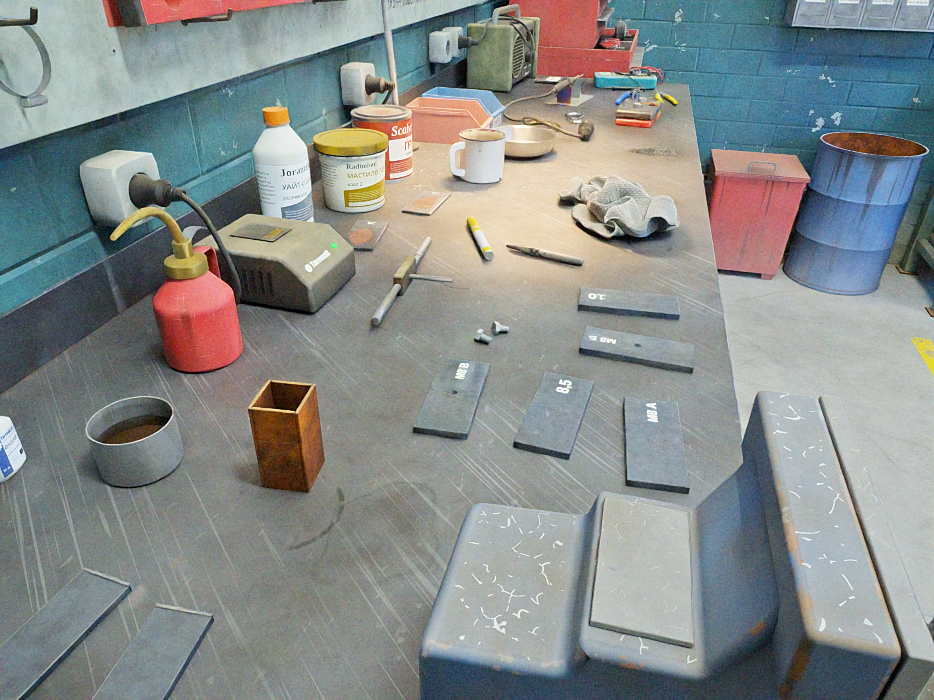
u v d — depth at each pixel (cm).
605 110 181.0
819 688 23.0
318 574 47.2
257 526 51.0
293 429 50.9
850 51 282.3
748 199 285.9
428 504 53.3
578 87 192.5
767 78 294.8
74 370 68.8
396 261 93.6
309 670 41.0
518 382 68.3
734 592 28.7
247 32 91.8
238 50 90.4
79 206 72.3
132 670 40.2
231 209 98.3
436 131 147.2
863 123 294.2
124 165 71.5
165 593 45.7
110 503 52.8
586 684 29.8
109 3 67.9
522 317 80.2
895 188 267.1
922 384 232.5
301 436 51.2
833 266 287.2
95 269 74.4
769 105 299.8
